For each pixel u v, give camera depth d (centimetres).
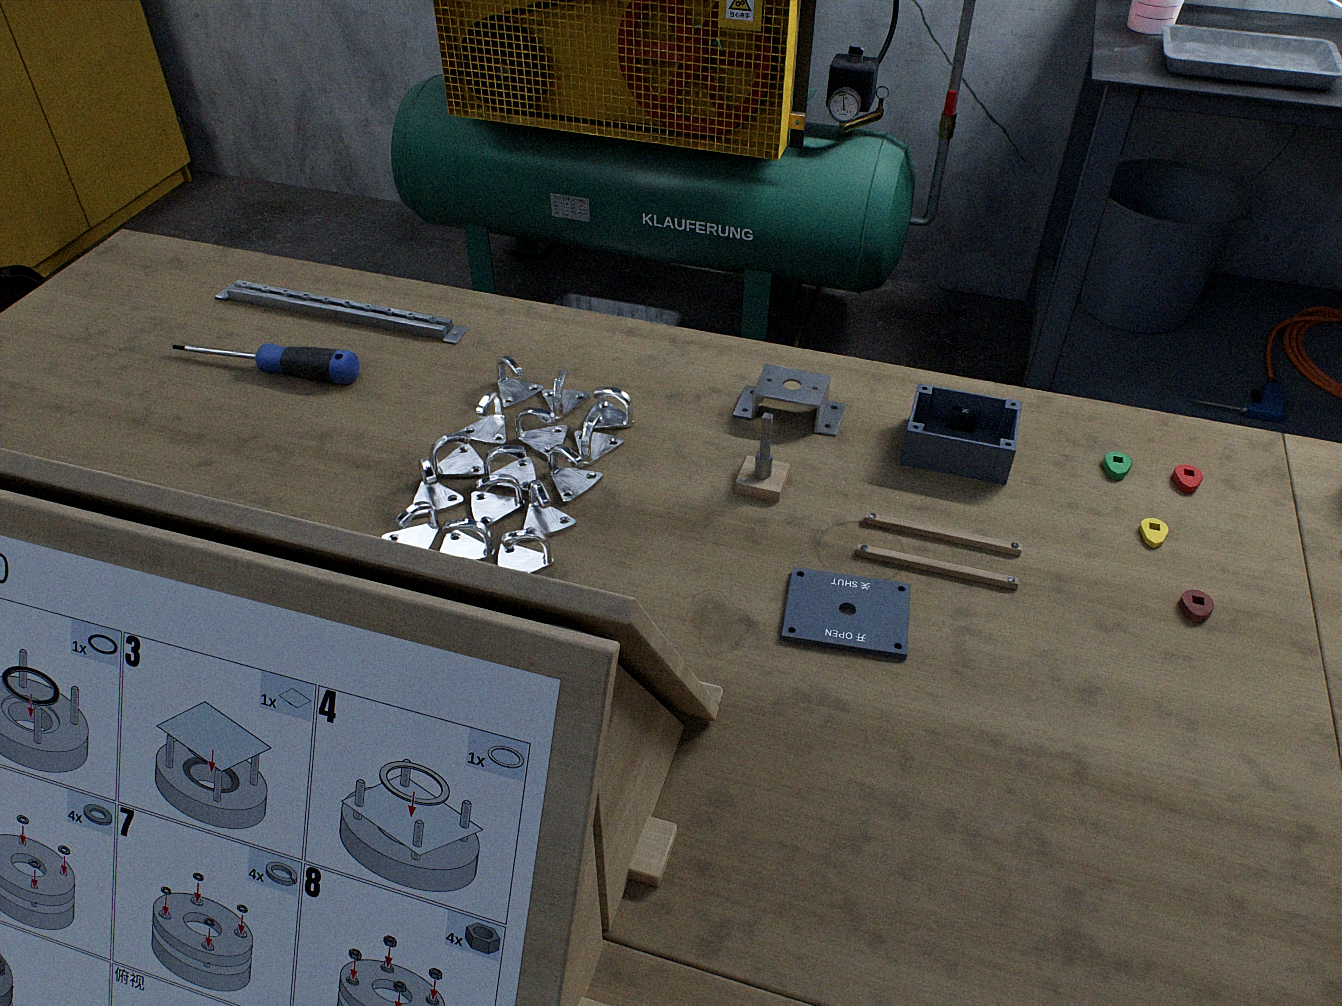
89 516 48.2
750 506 91.9
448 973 47.3
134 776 49.8
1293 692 77.3
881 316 260.9
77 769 50.6
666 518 90.7
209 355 108.4
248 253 123.7
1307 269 240.7
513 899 45.6
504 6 209.7
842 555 87.5
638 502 92.2
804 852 67.8
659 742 66.9
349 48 277.5
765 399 103.2
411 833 46.3
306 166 306.4
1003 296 267.3
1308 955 63.0
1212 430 99.9
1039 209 250.2
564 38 210.3
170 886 50.5
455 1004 47.5
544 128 229.9
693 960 62.6
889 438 98.8
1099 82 164.4
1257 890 66.0
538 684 43.3
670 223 227.4
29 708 50.7
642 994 61.2
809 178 216.7
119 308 114.8
